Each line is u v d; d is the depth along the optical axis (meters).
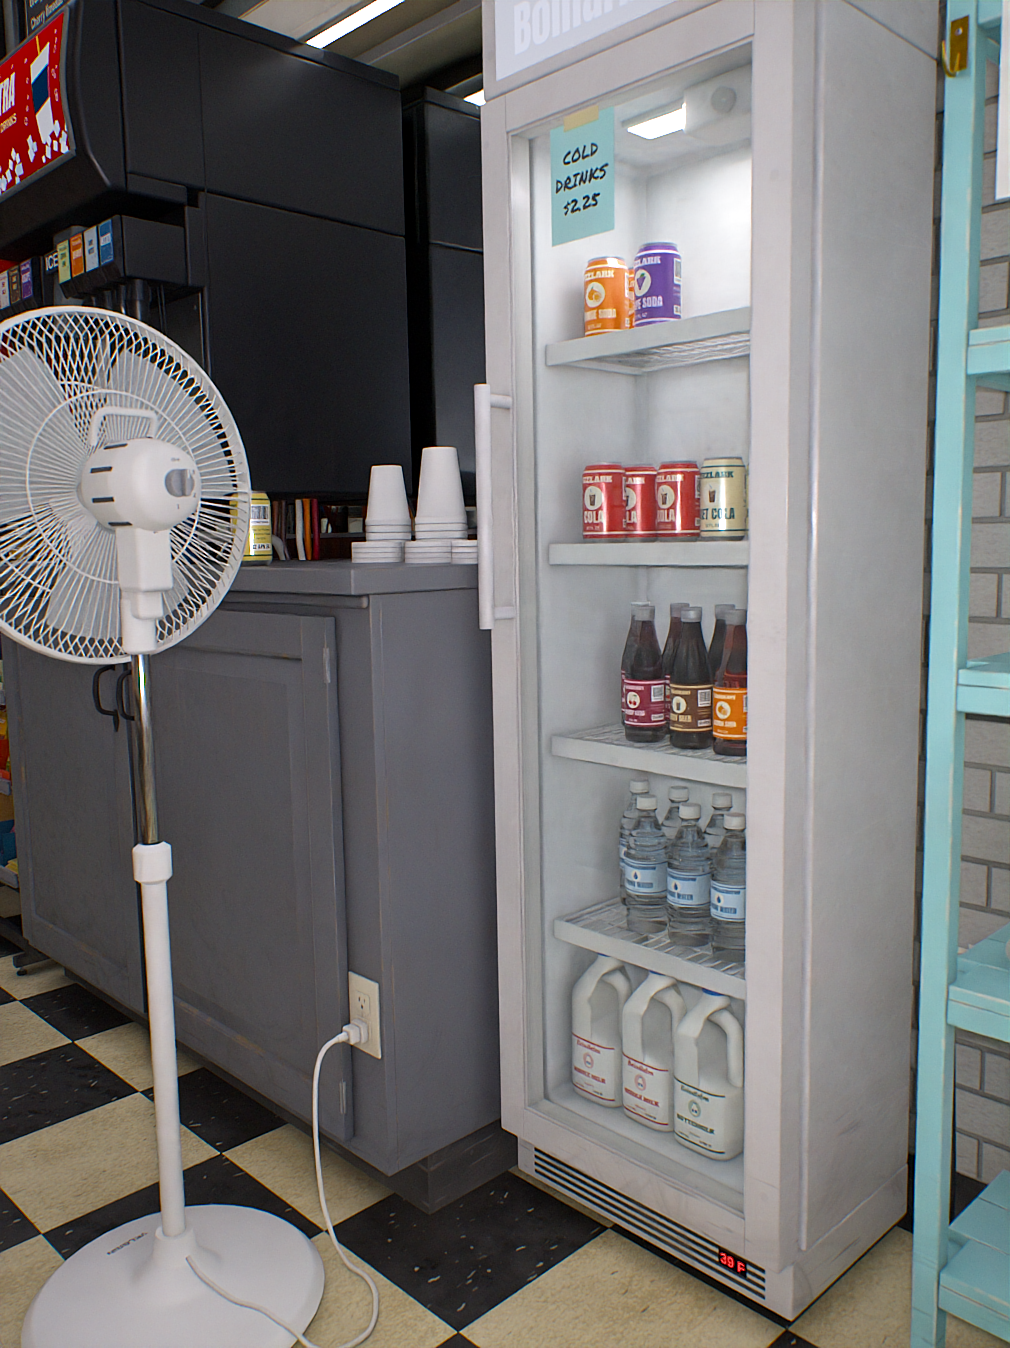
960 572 1.154
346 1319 1.471
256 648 1.709
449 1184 1.720
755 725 1.319
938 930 1.204
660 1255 1.589
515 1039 1.685
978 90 1.101
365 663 1.545
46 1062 2.220
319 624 1.580
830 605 1.344
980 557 1.492
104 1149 1.896
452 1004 1.691
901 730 1.501
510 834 1.648
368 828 1.578
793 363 1.247
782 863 1.311
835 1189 1.464
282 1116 1.986
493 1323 1.458
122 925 2.180
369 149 2.147
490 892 1.731
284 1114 1.981
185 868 1.953
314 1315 1.479
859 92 1.304
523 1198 1.733
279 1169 1.826
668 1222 1.541
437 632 1.615
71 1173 1.825
